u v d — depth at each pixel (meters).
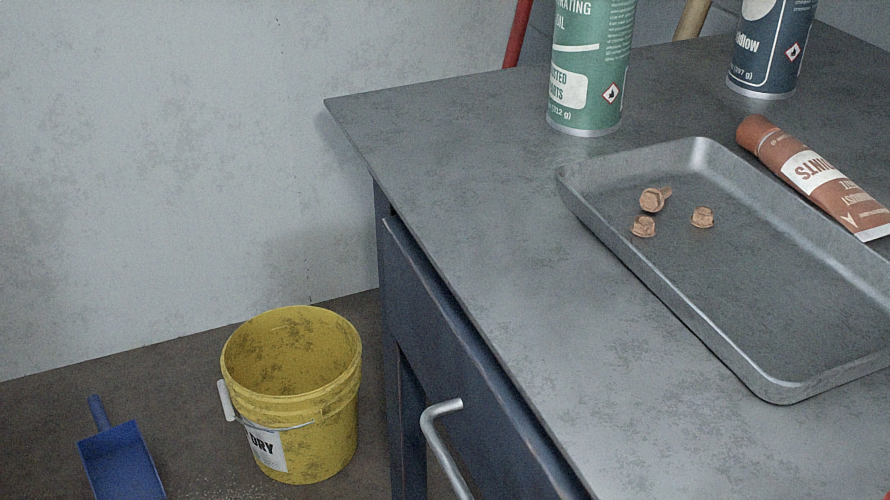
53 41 1.307
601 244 0.540
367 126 0.682
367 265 1.836
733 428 0.406
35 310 1.562
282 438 1.328
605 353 0.452
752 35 0.711
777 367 0.430
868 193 0.597
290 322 1.460
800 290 0.485
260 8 1.417
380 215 0.766
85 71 1.355
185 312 1.707
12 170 1.395
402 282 0.682
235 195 1.602
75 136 1.408
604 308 0.485
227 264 1.684
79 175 1.450
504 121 0.691
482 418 0.563
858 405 0.419
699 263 0.508
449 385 0.621
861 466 0.385
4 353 1.585
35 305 1.556
